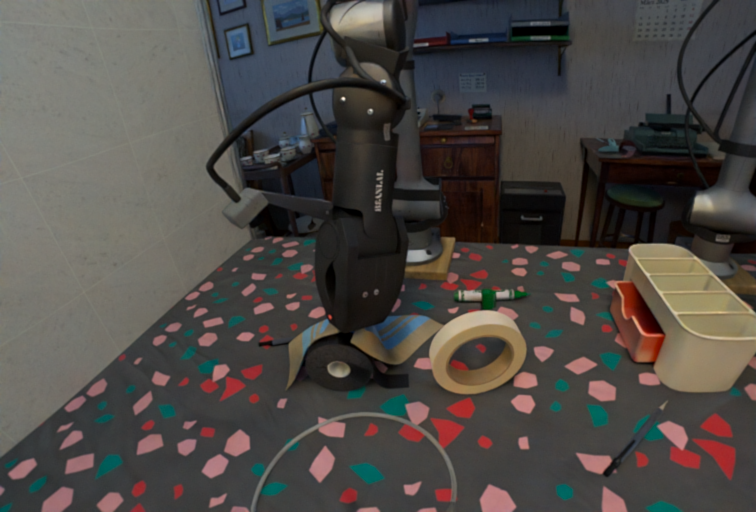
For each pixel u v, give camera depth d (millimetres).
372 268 372
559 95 1768
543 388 418
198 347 554
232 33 2065
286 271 748
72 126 450
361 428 402
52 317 437
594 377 418
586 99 1733
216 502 323
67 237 457
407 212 651
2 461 368
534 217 1854
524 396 413
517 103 1858
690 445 313
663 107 1619
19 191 392
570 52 1643
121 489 334
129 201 562
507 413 395
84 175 476
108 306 528
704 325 364
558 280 614
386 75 318
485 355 483
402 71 533
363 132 337
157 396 460
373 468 354
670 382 375
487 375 426
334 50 331
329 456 371
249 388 470
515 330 382
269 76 2169
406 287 651
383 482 338
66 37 428
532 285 611
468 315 392
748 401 342
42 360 423
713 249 519
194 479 347
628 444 322
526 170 2026
